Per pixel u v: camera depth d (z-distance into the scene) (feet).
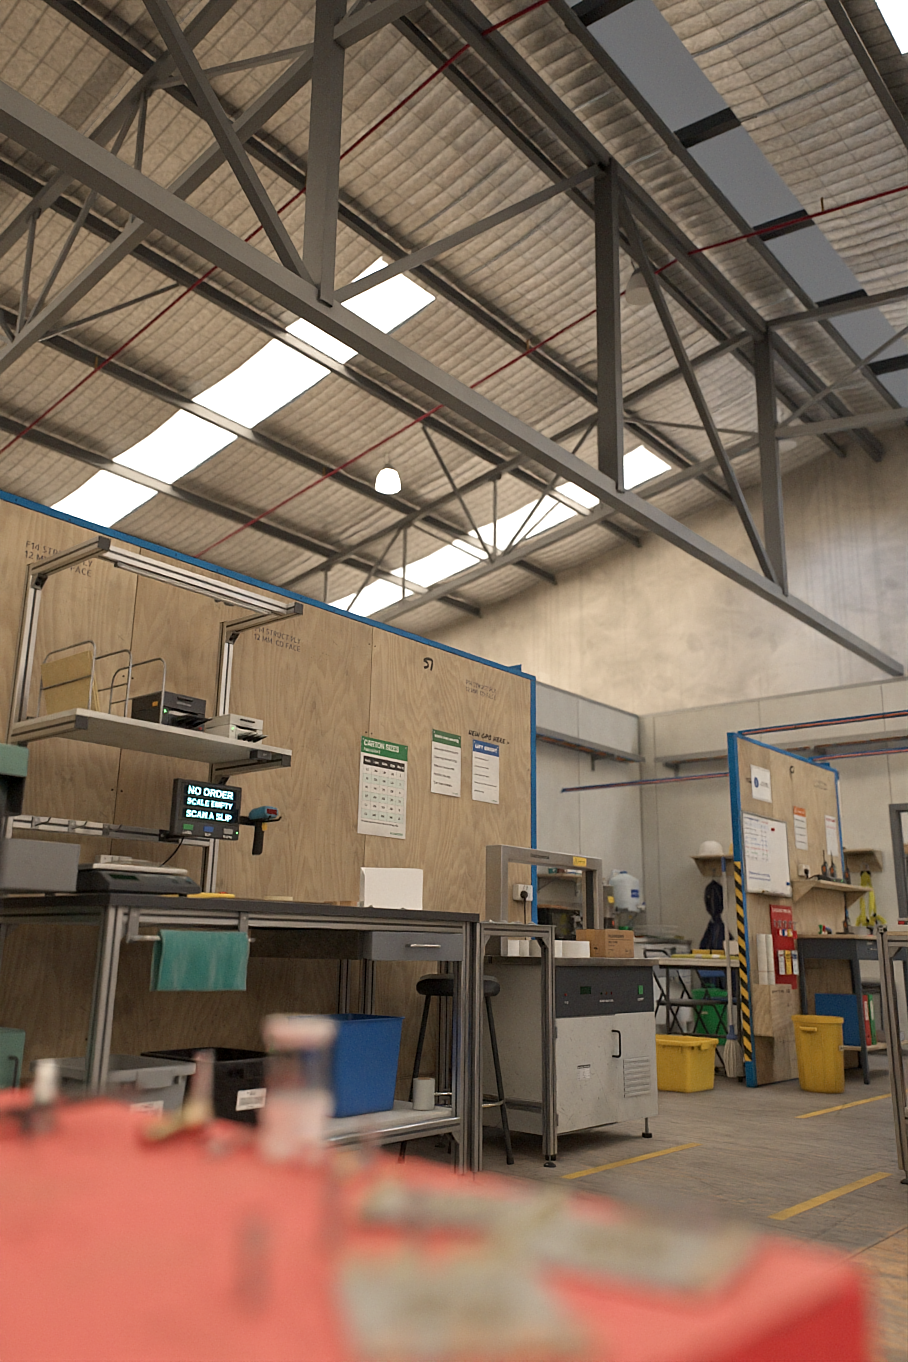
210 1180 2.223
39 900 9.397
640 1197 1.859
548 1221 1.820
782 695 32.719
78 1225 1.866
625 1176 12.317
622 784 30.317
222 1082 9.613
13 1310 1.441
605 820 33.373
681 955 23.398
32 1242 1.761
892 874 29.538
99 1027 8.539
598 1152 13.730
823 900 24.898
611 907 31.277
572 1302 1.499
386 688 15.267
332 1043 11.240
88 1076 8.473
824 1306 1.590
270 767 11.587
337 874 13.976
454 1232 1.849
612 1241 1.749
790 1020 21.506
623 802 34.385
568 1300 1.507
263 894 12.978
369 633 15.165
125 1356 1.284
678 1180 12.177
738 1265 1.653
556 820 31.280
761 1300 1.531
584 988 14.081
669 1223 1.943
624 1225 1.845
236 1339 1.340
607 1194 11.393
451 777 16.079
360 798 14.504
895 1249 9.600
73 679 10.122
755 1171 12.798
